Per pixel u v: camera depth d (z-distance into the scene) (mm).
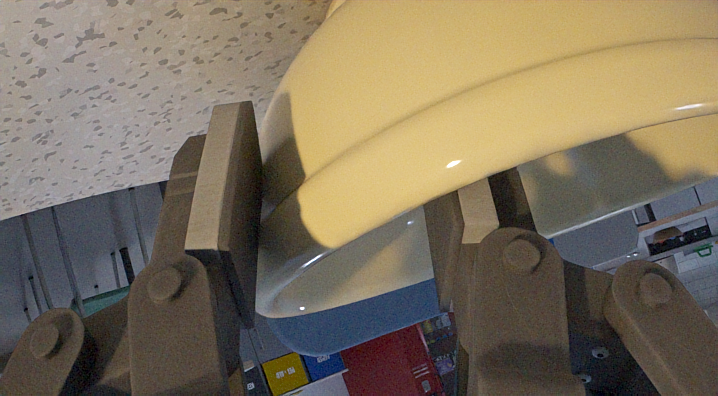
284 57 144
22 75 87
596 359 84
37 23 75
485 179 85
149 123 144
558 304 75
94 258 2113
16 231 1450
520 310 74
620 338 79
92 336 69
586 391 94
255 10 114
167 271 69
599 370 87
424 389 3966
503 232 79
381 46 84
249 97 160
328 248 91
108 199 1651
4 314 2085
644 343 75
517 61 76
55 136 121
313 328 649
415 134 77
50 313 65
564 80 71
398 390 4056
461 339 92
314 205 88
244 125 85
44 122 111
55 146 125
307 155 93
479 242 84
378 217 84
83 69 100
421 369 3975
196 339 67
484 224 81
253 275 95
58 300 2363
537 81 72
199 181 79
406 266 209
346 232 87
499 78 75
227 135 84
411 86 81
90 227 1786
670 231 2841
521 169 211
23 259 1685
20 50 79
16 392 60
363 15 89
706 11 80
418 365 3962
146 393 63
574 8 76
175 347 66
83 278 2274
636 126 74
